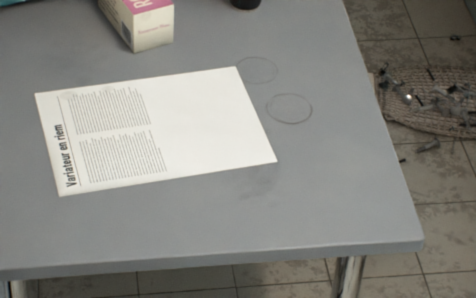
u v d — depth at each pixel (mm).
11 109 1575
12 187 1465
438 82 2836
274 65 1682
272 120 1591
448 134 2694
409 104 2748
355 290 1576
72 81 1627
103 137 1543
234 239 1420
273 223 1444
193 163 1515
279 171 1515
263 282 2334
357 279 1559
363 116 1608
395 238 1438
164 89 1625
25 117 1565
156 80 1638
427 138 2693
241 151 1538
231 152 1536
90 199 1457
